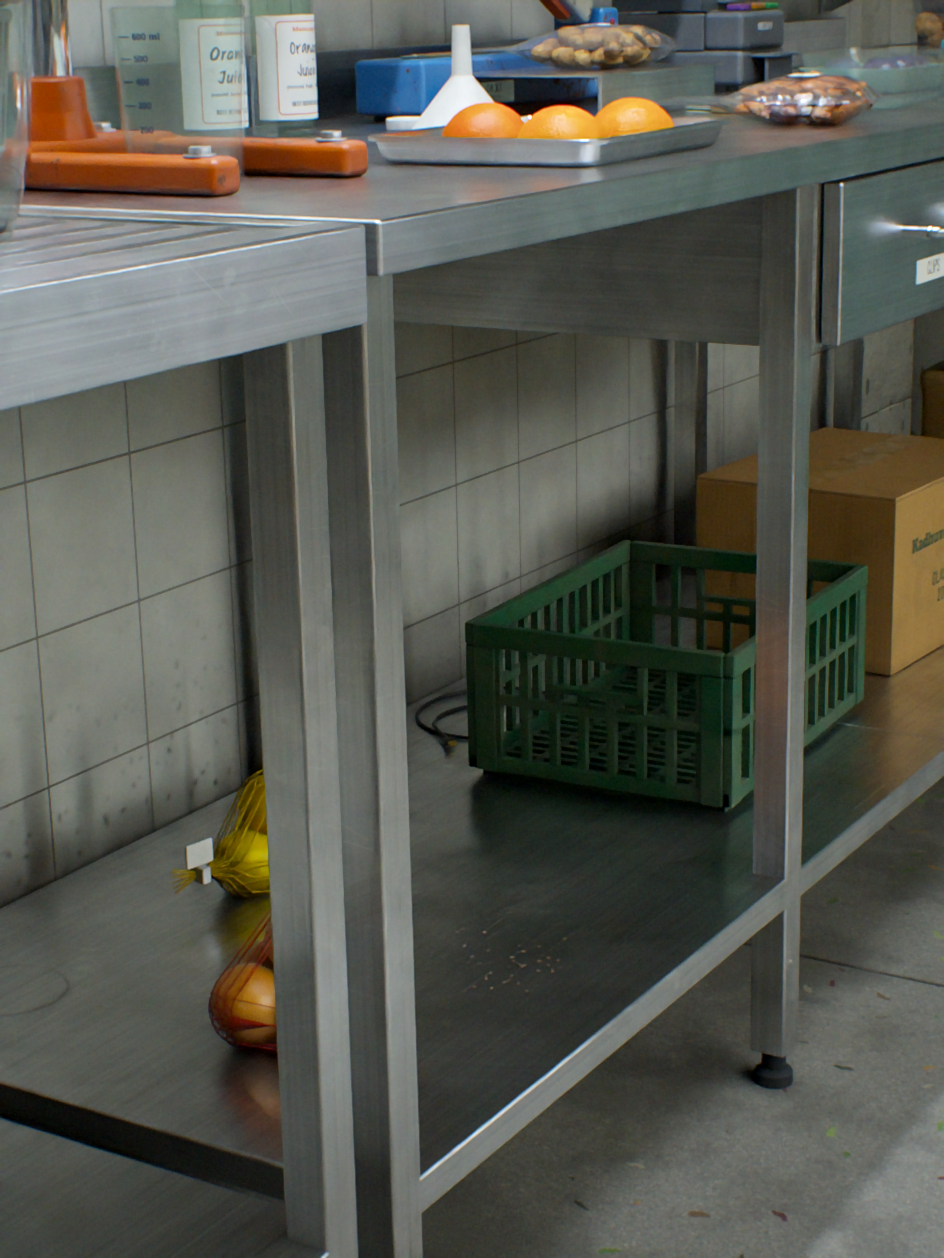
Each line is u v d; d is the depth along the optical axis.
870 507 2.719
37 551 2.147
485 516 2.844
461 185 1.615
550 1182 2.053
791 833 2.144
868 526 2.727
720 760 2.298
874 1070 2.248
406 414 2.660
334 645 1.507
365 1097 1.591
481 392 2.798
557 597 2.571
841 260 2.017
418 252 1.435
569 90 2.568
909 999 2.401
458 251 1.475
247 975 1.815
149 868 2.210
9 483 2.102
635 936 2.029
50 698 2.189
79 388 1.173
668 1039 2.323
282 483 1.396
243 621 2.439
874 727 2.575
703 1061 2.275
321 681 1.442
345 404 1.455
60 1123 1.763
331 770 1.465
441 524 2.757
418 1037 1.845
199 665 2.383
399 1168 1.602
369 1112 1.593
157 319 1.219
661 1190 2.035
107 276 1.181
